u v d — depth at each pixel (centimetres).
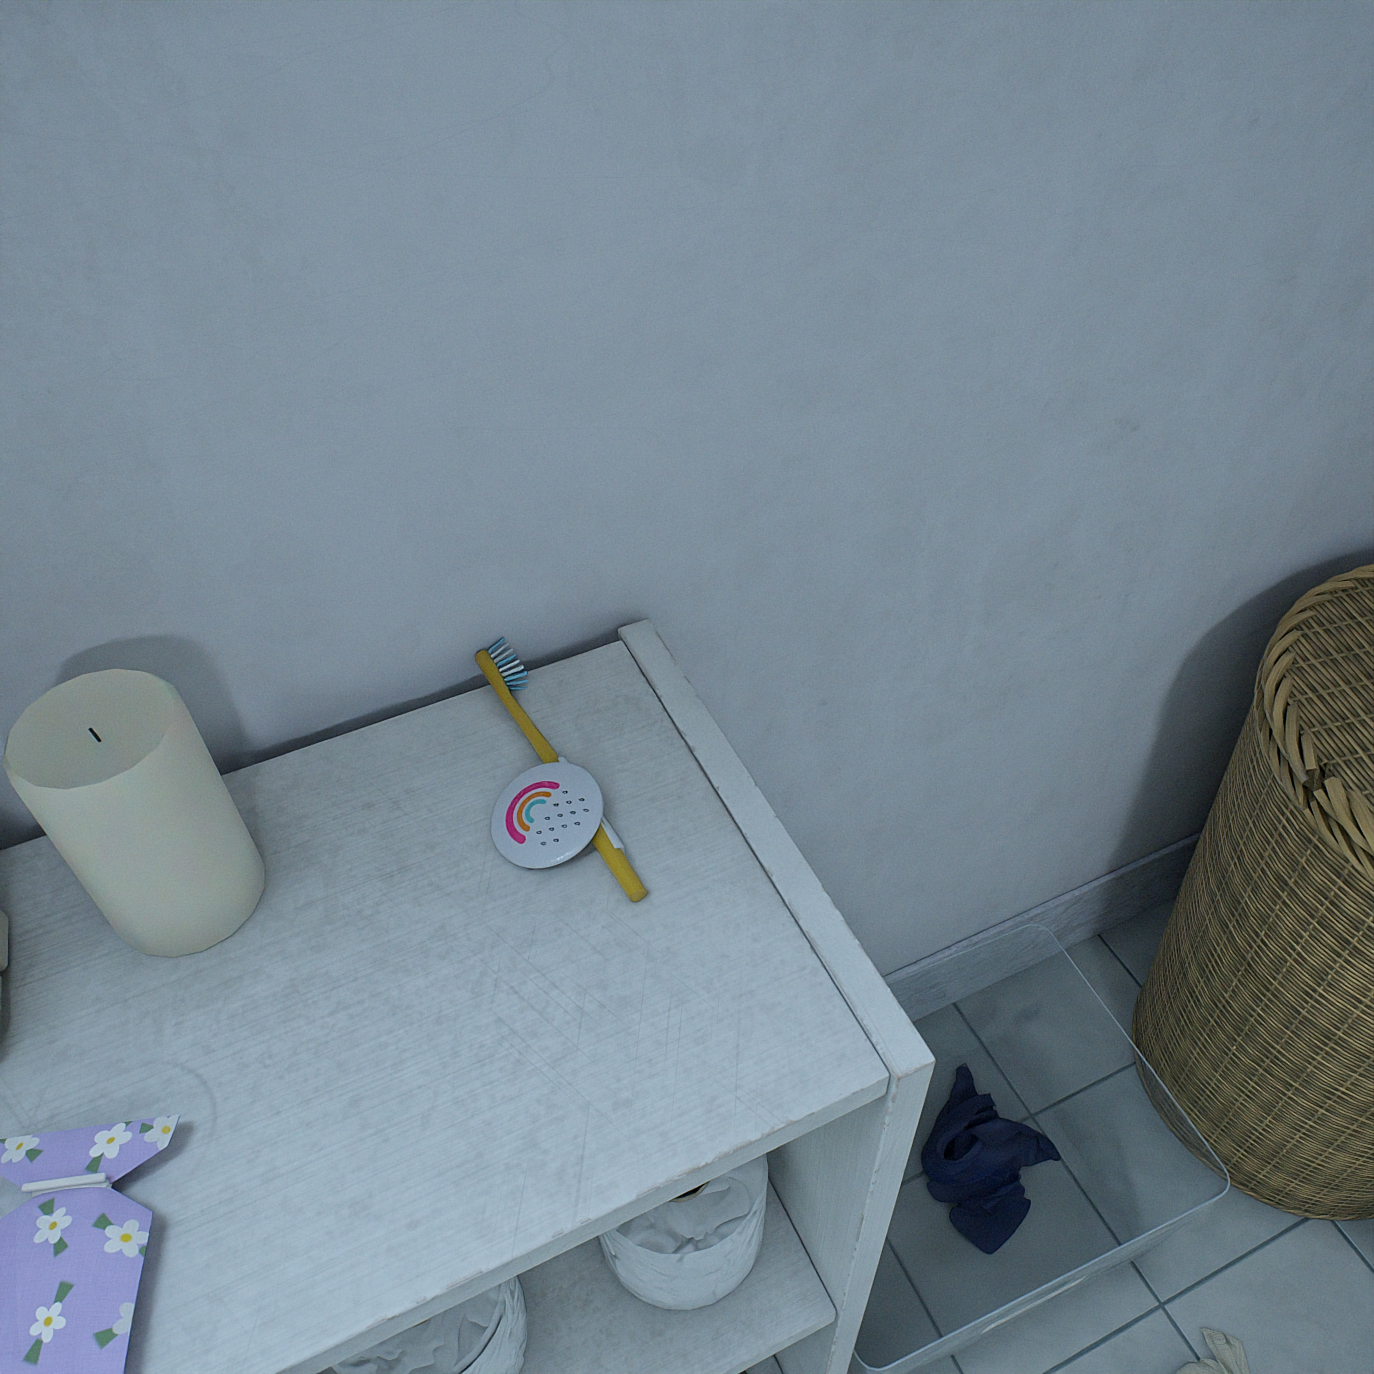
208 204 44.5
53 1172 45.4
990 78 55.7
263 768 60.8
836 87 52.5
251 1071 49.4
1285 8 60.5
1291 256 73.6
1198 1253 113.0
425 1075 49.2
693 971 52.3
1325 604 95.0
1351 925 85.2
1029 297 66.2
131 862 48.0
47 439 47.7
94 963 53.1
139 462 50.0
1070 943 135.0
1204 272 71.1
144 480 50.6
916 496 73.2
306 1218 45.3
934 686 88.4
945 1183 116.1
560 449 59.1
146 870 48.5
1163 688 104.8
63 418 47.4
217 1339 42.4
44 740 47.1
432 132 46.3
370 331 50.6
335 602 59.3
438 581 61.2
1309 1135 103.7
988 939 123.6
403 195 47.4
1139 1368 106.4
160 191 43.5
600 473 61.2
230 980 52.4
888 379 65.6
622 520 64.0
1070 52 56.7
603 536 64.1
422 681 65.4
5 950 52.8
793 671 79.6
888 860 103.7
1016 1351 107.6
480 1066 49.4
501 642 65.3
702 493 65.2
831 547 72.9
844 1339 77.6
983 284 64.0
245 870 53.5
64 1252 42.7
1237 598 99.8
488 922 54.2
